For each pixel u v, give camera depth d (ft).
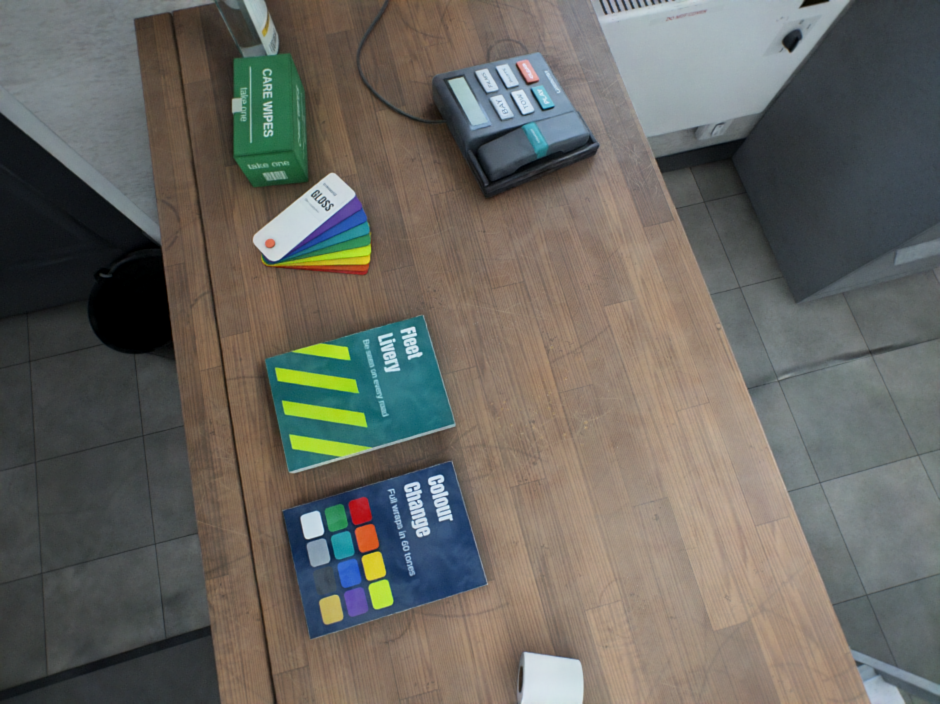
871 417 5.198
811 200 4.948
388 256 2.310
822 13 3.659
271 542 2.011
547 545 2.016
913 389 5.271
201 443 2.103
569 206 2.377
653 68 3.751
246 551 2.002
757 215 5.738
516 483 2.073
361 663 1.908
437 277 2.287
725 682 1.900
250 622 1.940
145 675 4.568
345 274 2.288
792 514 2.049
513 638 1.933
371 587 1.907
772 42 3.808
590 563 2.000
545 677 1.751
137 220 4.372
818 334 5.411
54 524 4.895
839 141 4.494
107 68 3.020
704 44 3.648
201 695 4.532
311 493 2.058
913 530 4.932
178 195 2.380
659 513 2.047
